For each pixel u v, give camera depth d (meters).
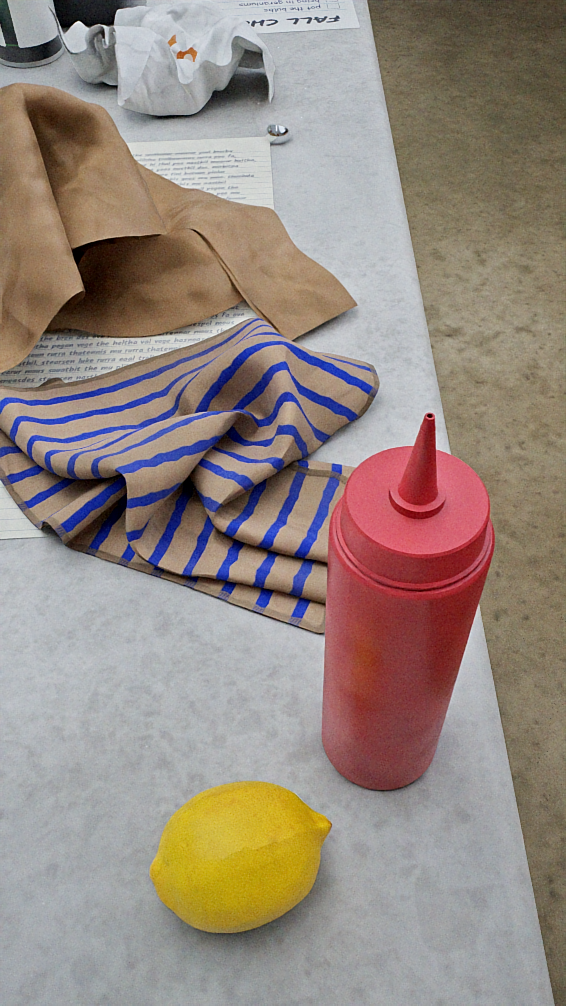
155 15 0.826
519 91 2.316
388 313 0.593
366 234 0.652
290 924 0.352
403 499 0.263
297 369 0.502
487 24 2.578
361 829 0.375
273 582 0.443
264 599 0.448
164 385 0.549
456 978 0.338
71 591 0.456
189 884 0.319
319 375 0.509
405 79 2.376
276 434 0.476
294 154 0.727
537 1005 0.332
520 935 0.347
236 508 0.477
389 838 0.372
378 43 2.519
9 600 0.454
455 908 0.354
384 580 0.265
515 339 1.691
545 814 1.112
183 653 0.431
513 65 2.410
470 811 0.378
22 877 0.366
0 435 0.515
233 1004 0.334
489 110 2.256
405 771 0.370
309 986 0.338
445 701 0.336
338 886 0.360
